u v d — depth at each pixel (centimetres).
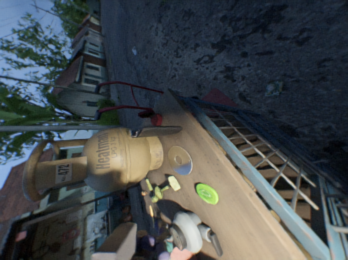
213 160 20.2
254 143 50.7
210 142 21.7
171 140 31.6
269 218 14.4
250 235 15.4
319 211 21.0
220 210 19.1
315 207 22.0
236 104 101.3
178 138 28.9
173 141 30.7
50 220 332.0
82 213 370.9
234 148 23.1
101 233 336.2
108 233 335.8
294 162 40.9
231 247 17.5
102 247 6.1
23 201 354.4
